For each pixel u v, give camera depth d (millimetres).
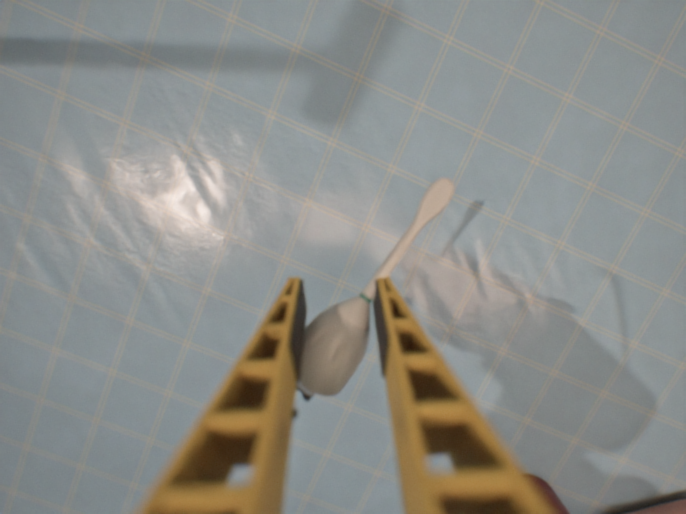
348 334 93
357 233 210
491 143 201
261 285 215
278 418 61
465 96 197
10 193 205
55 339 221
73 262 212
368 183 205
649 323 221
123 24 190
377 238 211
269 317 81
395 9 189
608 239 211
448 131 200
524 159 203
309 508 243
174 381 226
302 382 95
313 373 94
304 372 95
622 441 235
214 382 227
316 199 206
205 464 58
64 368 224
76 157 202
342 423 232
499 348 223
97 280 214
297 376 85
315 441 234
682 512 227
